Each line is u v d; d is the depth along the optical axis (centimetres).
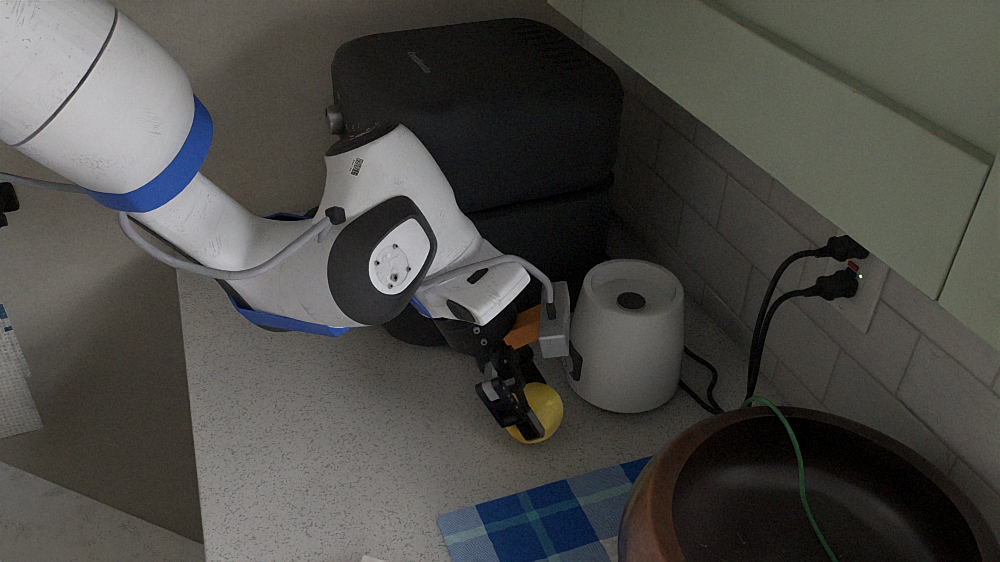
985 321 29.2
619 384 89.5
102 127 51.0
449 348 101.5
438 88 87.7
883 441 72.0
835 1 34.2
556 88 89.3
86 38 49.5
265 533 79.0
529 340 81.7
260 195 123.6
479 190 89.7
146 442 141.2
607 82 91.7
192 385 95.2
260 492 83.0
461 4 118.2
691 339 103.9
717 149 99.2
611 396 90.6
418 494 83.2
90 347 127.6
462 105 85.5
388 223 66.9
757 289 96.8
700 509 77.1
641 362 87.8
